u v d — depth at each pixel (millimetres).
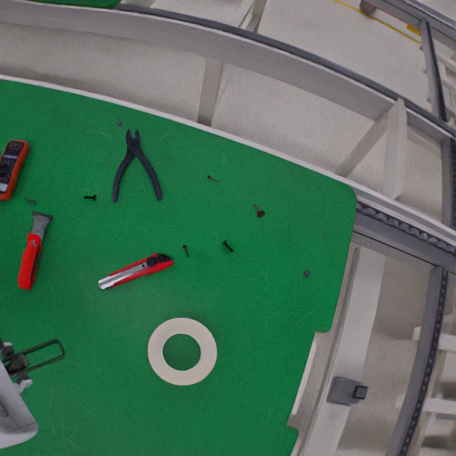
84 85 1839
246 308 782
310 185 898
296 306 798
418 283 1753
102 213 800
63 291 734
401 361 1608
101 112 882
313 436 833
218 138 902
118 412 673
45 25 1119
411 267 1775
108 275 755
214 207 843
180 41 1112
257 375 740
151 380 706
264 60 1097
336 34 2291
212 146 892
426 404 857
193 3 2187
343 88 1093
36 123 848
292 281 815
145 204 821
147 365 715
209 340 711
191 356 734
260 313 782
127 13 1030
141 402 688
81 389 675
